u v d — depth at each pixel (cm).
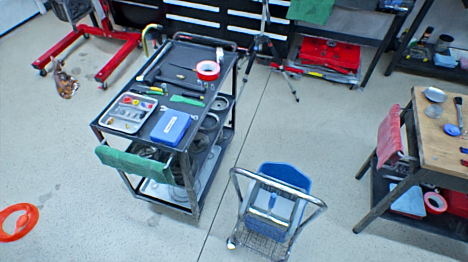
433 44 283.7
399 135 125.2
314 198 79.3
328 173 201.6
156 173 112.2
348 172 202.4
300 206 108.0
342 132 227.5
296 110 243.1
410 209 148.6
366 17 289.6
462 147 110.0
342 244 168.8
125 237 169.0
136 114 123.7
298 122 233.8
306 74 276.4
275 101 250.1
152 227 173.4
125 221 175.5
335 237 171.4
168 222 175.6
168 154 139.0
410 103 139.7
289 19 234.1
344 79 255.5
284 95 255.5
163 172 118.1
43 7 342.3
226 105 170.8
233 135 204.3
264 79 270.1
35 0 331.0
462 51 276.2
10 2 306.1
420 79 274.4
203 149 149.0
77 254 162.1
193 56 153.5
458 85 269.4
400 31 289.2
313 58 253.4
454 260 163.9
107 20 283.3
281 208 139.8
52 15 343.6
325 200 187.6
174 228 173.2
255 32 250.5
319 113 241.2
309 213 181.3
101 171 199.1
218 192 190.0
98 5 265.4
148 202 184.2
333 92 259.5
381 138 142.1
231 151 212.8
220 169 202.1
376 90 262.4
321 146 217.6
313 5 208.2
